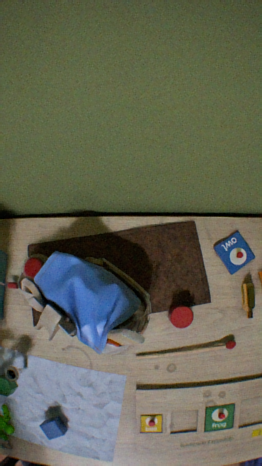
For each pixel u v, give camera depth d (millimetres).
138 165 401
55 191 478
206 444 408
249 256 522
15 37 168
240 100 256
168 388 455
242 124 296
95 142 343
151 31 178
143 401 441
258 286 512
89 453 413
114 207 554
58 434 395
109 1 145
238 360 470
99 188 472
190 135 327
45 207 547
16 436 417
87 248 533
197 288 509
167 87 247
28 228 550
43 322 379
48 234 546
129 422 437
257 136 315
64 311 384
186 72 225
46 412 439
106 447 418
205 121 298
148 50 200
